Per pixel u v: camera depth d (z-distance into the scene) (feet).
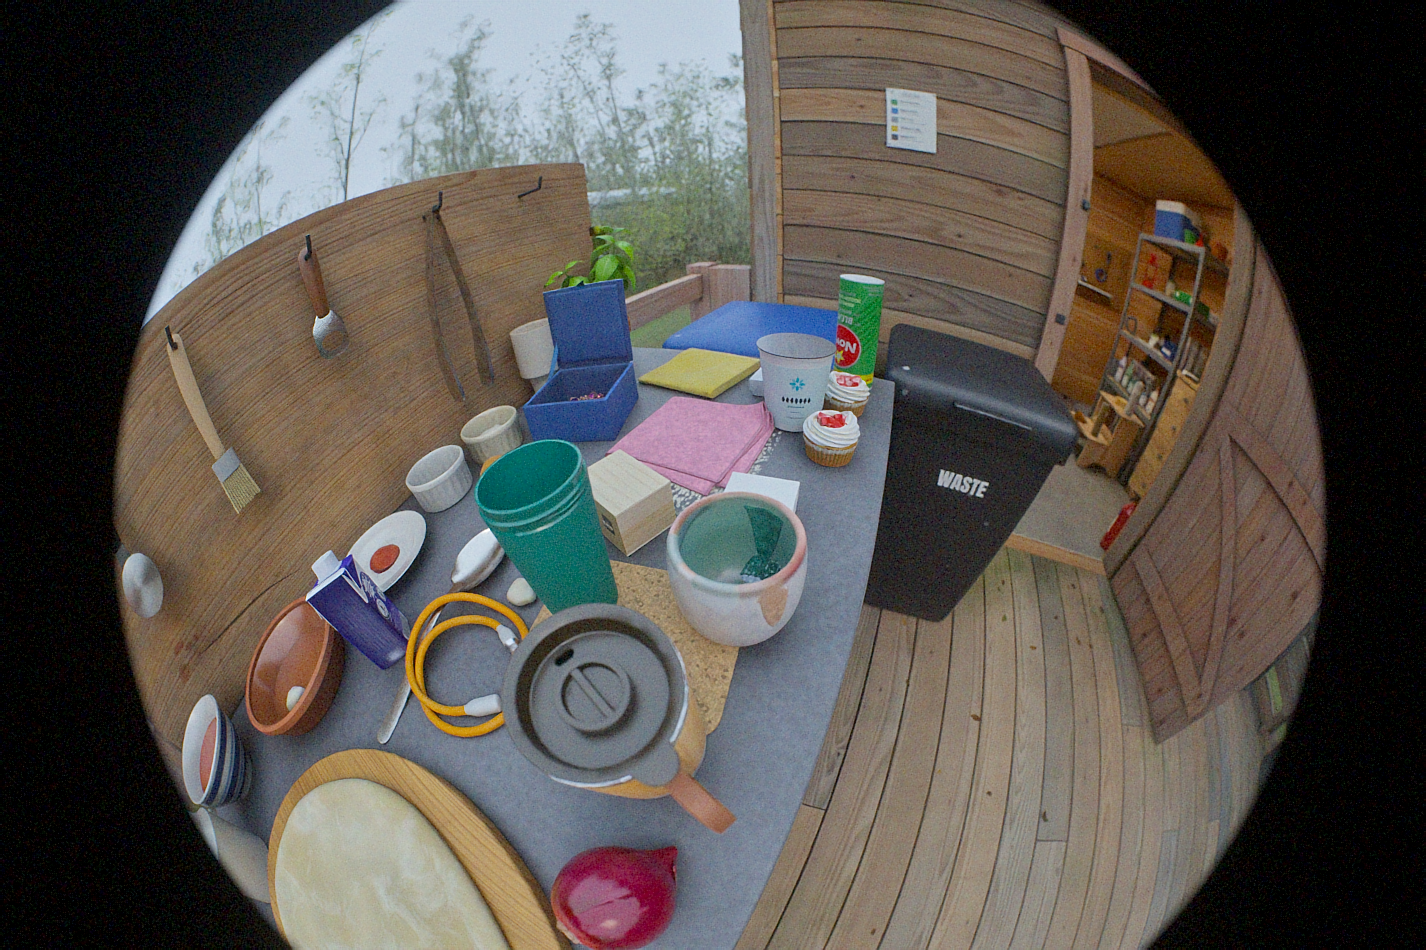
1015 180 1.984
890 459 2.839
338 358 0.927
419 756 0.661
